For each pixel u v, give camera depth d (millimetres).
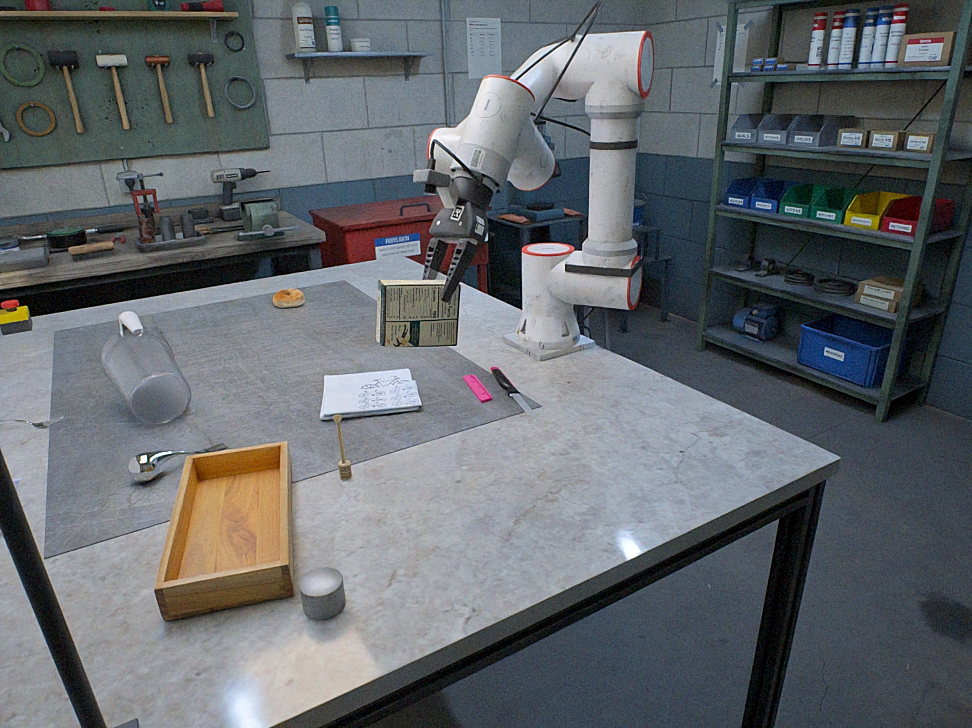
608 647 1816
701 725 1583
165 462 1104
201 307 1908
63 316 1882
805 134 2966
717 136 3323
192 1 2777
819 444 2777
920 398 3059
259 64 3021
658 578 915
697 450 1090
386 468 1070
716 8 3563
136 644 738
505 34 3581
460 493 998
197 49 2845
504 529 913
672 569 926
